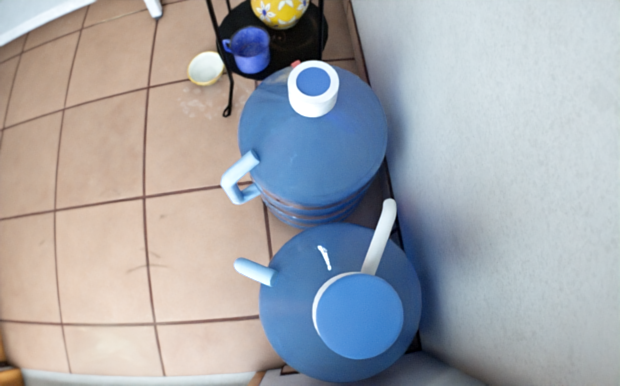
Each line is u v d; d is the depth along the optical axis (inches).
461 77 18.16
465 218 20.47
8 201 33.44
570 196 11.36
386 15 28.70
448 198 22.58
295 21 34.51
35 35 39.19
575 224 11.23
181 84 39.70
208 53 39.19
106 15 41.03
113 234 34.94
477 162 18.10
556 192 12.13
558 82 10.96
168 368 32.40
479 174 18.08
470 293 20.87
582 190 10.68
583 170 10.51
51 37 39.38
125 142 37.33
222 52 30.07
